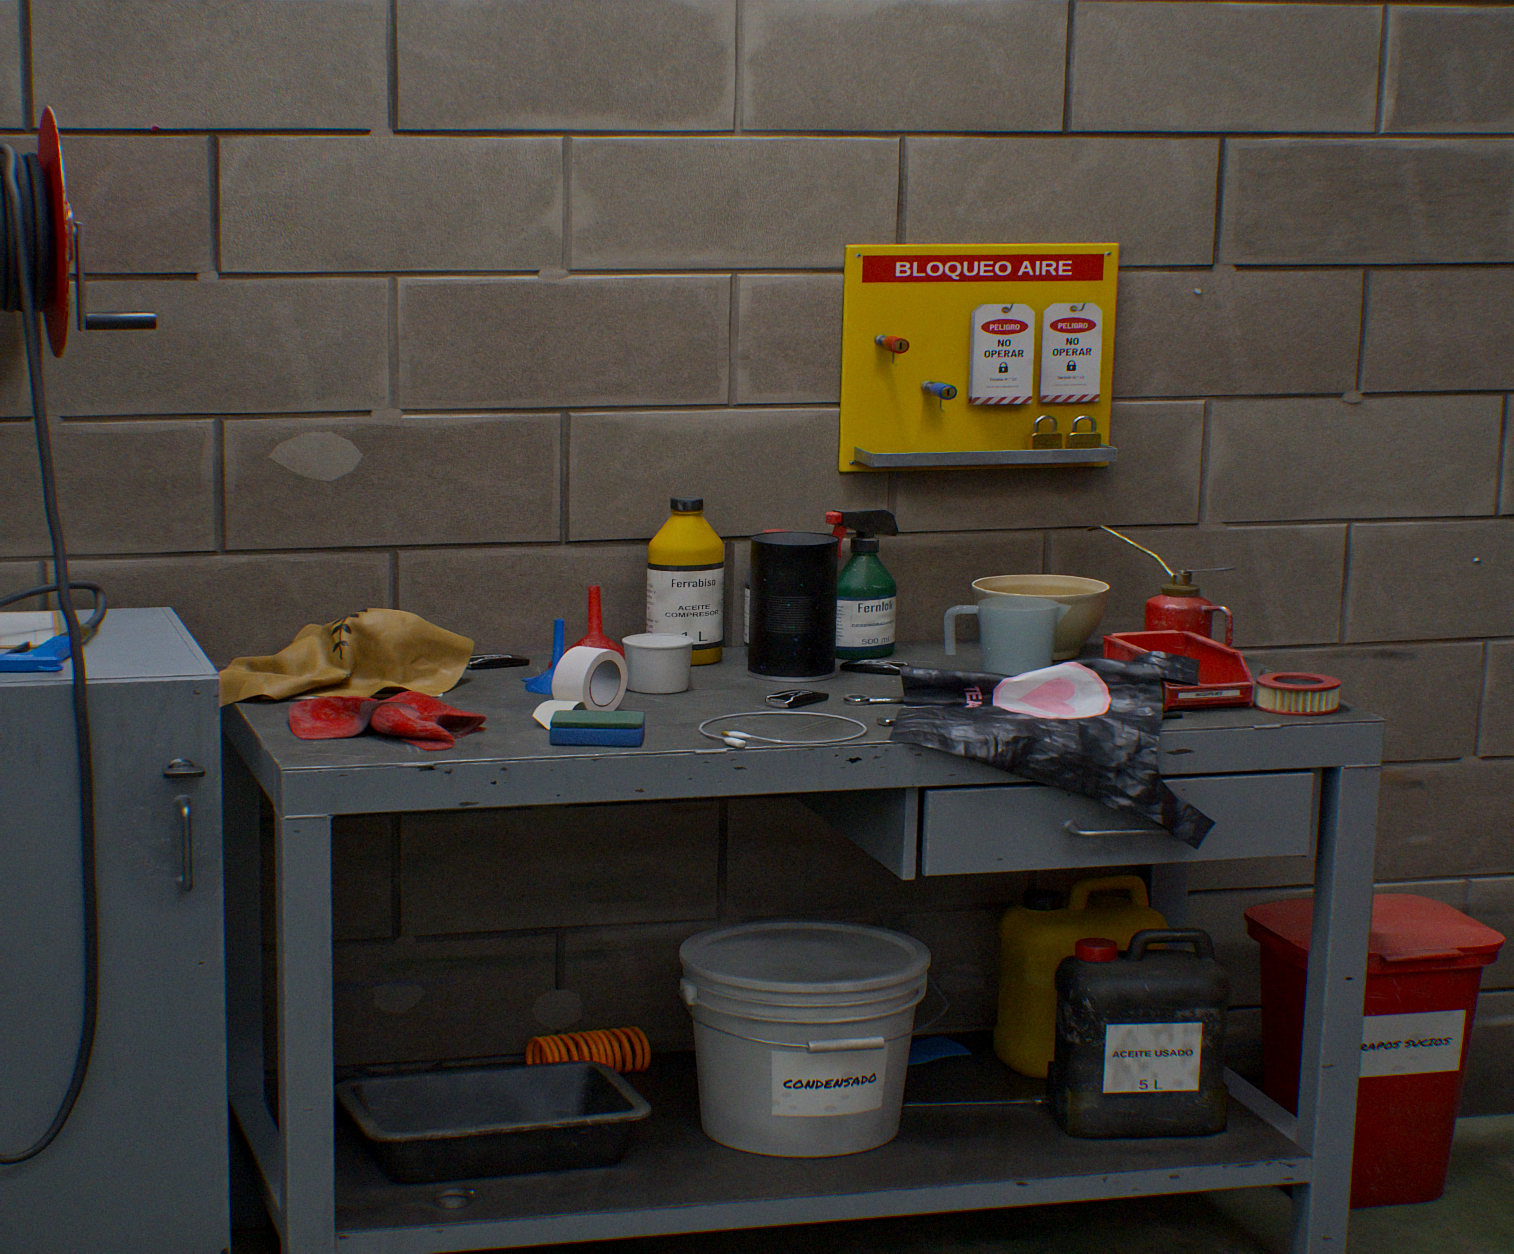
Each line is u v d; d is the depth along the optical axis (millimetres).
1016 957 4288
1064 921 4257
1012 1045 4311
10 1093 3736
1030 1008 4275
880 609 4198
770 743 3735
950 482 4313
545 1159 3928
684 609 4126
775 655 4058
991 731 3786
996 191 4230
